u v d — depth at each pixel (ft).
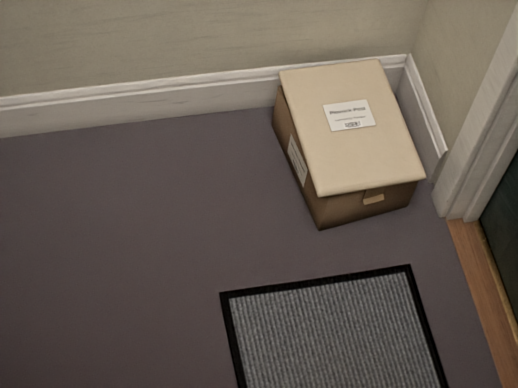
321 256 6.339
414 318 6.123
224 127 6.863
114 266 6.137
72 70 6.227
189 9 5.973
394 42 6.733
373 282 6.245
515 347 6.085
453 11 6.004
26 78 6.187
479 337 6.109
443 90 6.362
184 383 5.732
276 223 6.450
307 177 6.384
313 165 6.083
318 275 6.255
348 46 6.661
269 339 5.939
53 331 5.831
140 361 5.783
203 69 6.534
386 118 6.364
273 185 6.622
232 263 6.241
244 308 6.044
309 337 5.974
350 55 6.757
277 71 6.697
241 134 6.842
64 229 6.252
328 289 6.183
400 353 5.971
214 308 6.043
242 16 6.144
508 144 5.772
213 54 6.417
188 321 5.972
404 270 6.320
